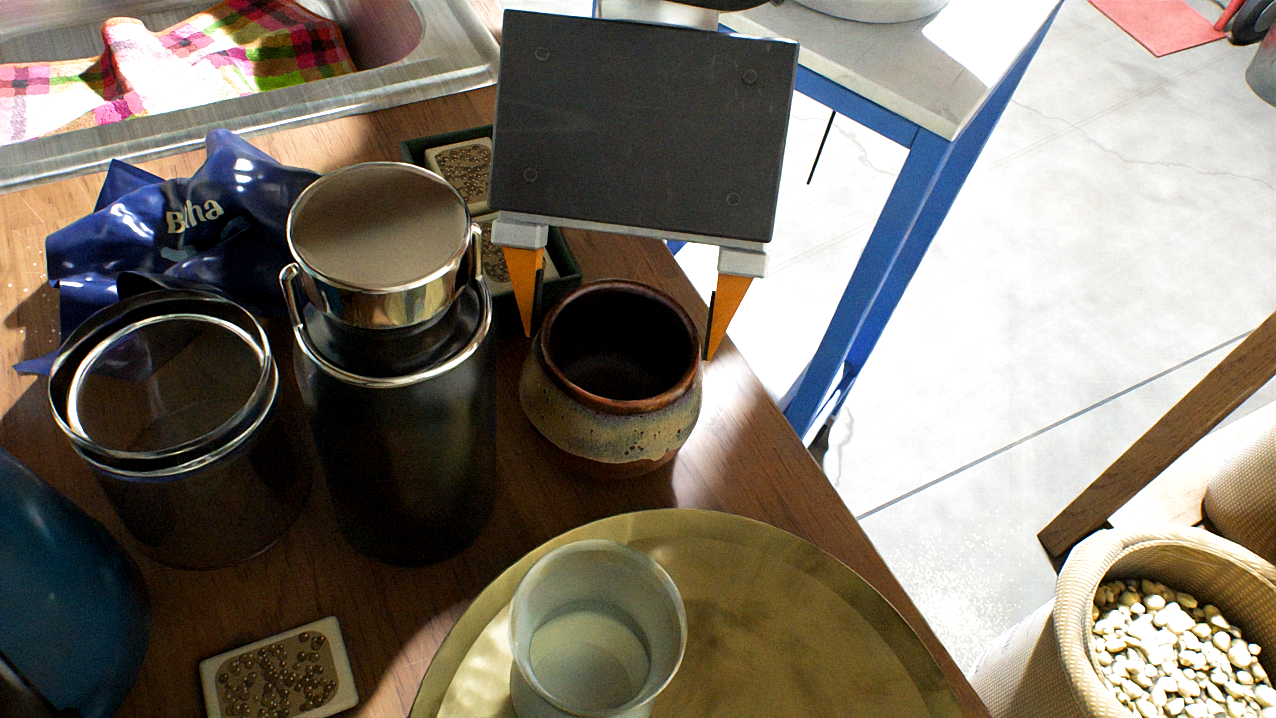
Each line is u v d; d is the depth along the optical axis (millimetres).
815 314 1313
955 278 1840
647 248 556
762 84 396
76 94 762
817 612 431
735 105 398
